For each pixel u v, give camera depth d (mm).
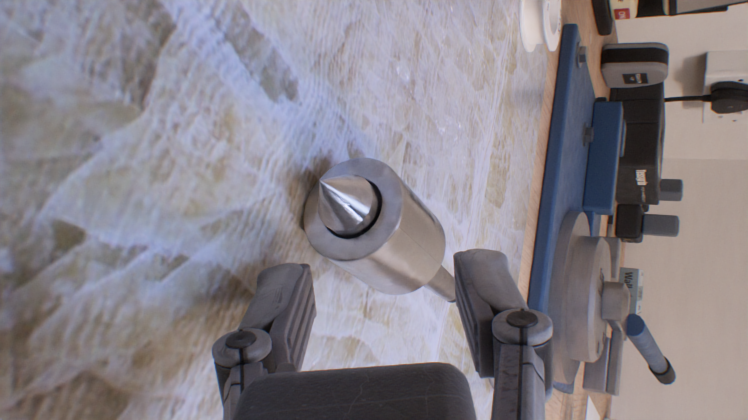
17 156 110
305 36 186
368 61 222
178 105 142
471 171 328
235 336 130
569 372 525
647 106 788
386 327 246
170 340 144
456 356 322
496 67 357
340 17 203
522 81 410
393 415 56
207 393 156
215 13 152
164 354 143
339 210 171
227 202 159
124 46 128
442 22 281
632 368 1106
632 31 849
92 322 125
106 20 124
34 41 111
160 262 140
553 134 502
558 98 510
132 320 134
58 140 116
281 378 63
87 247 123
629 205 946
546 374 126
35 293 114
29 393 114
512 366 114
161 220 140
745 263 1089
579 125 561
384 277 191
